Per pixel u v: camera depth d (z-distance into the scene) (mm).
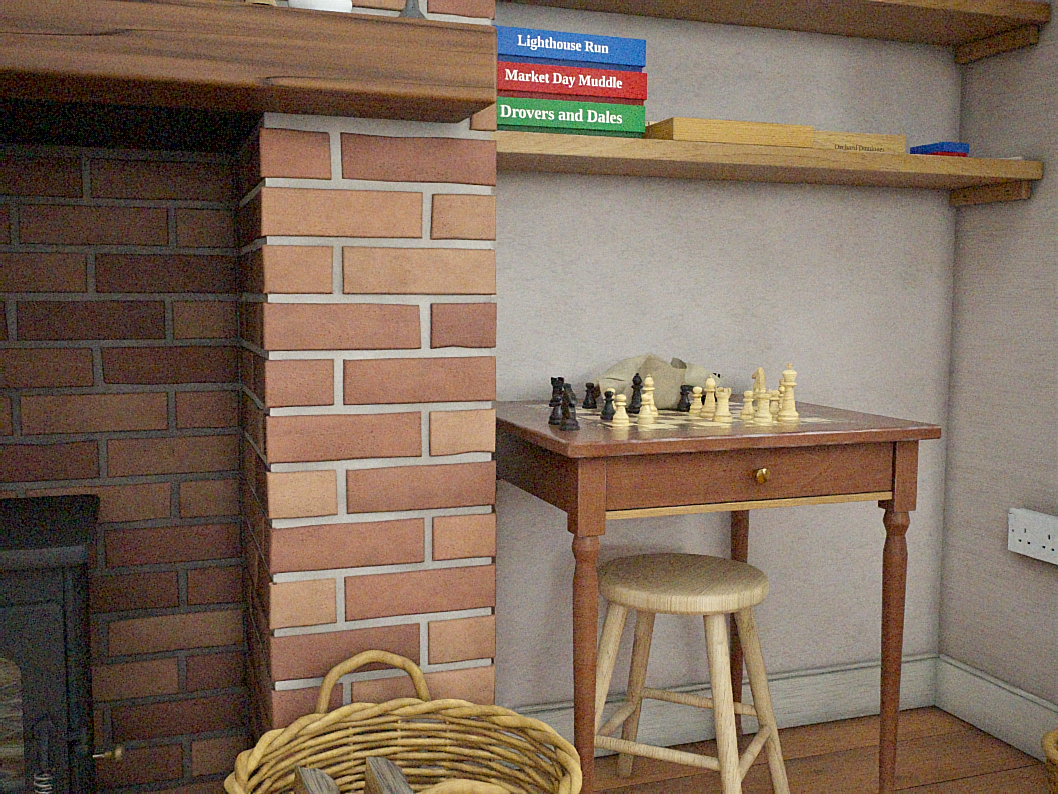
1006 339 2198
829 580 2302
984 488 2268
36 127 1511
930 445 2359
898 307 2297
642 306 2095
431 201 1486
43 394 1729
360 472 1482
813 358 2237
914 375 2328
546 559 2076
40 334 1715
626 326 2088
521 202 1993
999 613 2238
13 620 1332
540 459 1652
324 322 1447
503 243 1988
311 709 1489
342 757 1464
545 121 1754
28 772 1354
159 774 1839
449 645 1549
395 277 1472
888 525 1681
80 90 1254
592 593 1505
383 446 1489
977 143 2258
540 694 2098
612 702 2139
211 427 1818
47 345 1724
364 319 1465
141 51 1191
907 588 2374
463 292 1507
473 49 1316
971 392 2296
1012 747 2191
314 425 1455
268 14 1232
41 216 1699
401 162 1463
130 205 1746
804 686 2287
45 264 1708
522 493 2047
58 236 1710
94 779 1711
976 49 2224
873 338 2283
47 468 1735
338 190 1438
